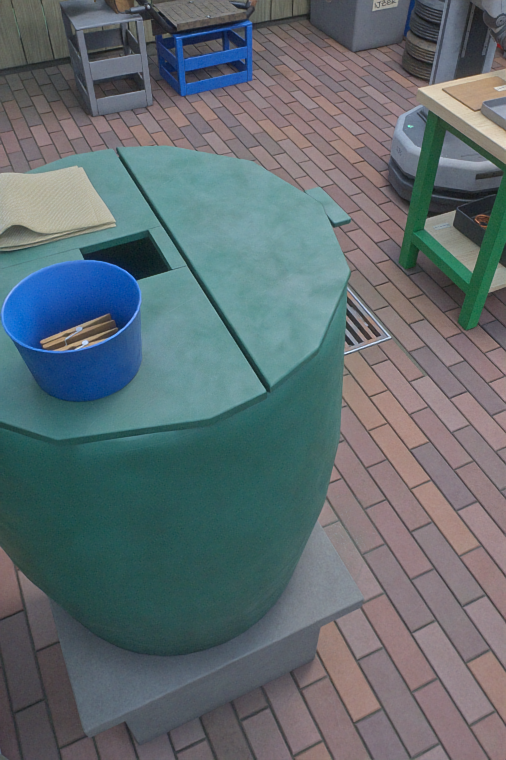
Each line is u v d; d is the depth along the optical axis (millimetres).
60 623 1086
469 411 1851
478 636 1423
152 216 784
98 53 3533
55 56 3431
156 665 1040
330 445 814
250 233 756
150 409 582
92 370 554
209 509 673
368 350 2015
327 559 1162
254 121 3026
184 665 1040
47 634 1431
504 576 1523
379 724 1306
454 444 1773
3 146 2894
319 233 755
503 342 2035
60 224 761
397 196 2594
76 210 781
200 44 3638
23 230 753
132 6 2877
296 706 1331
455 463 1732
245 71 3263
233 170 850
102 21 2809
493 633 1428
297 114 3071
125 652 1054
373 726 1304
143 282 701
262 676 1309
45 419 575
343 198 2585
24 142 2904
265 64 3453
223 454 622
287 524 793
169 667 1038
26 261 727
